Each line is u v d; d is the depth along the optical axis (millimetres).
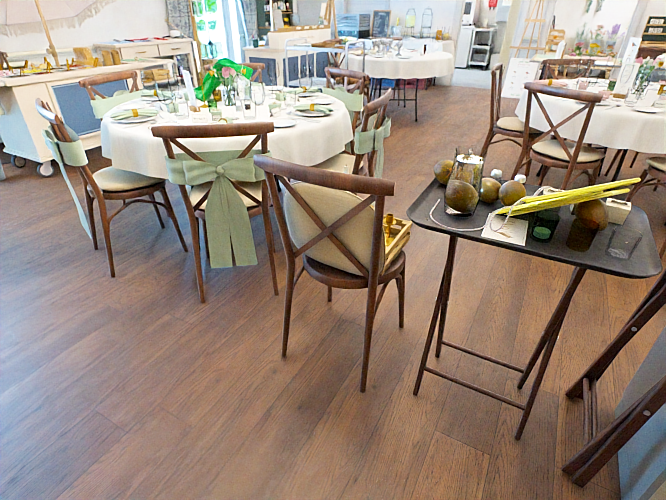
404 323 1851
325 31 5338
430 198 1218
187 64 5970
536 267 2251
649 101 2518
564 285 2106
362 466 1276
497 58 8994
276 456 1304
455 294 2038
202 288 1943
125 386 1542
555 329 1222
